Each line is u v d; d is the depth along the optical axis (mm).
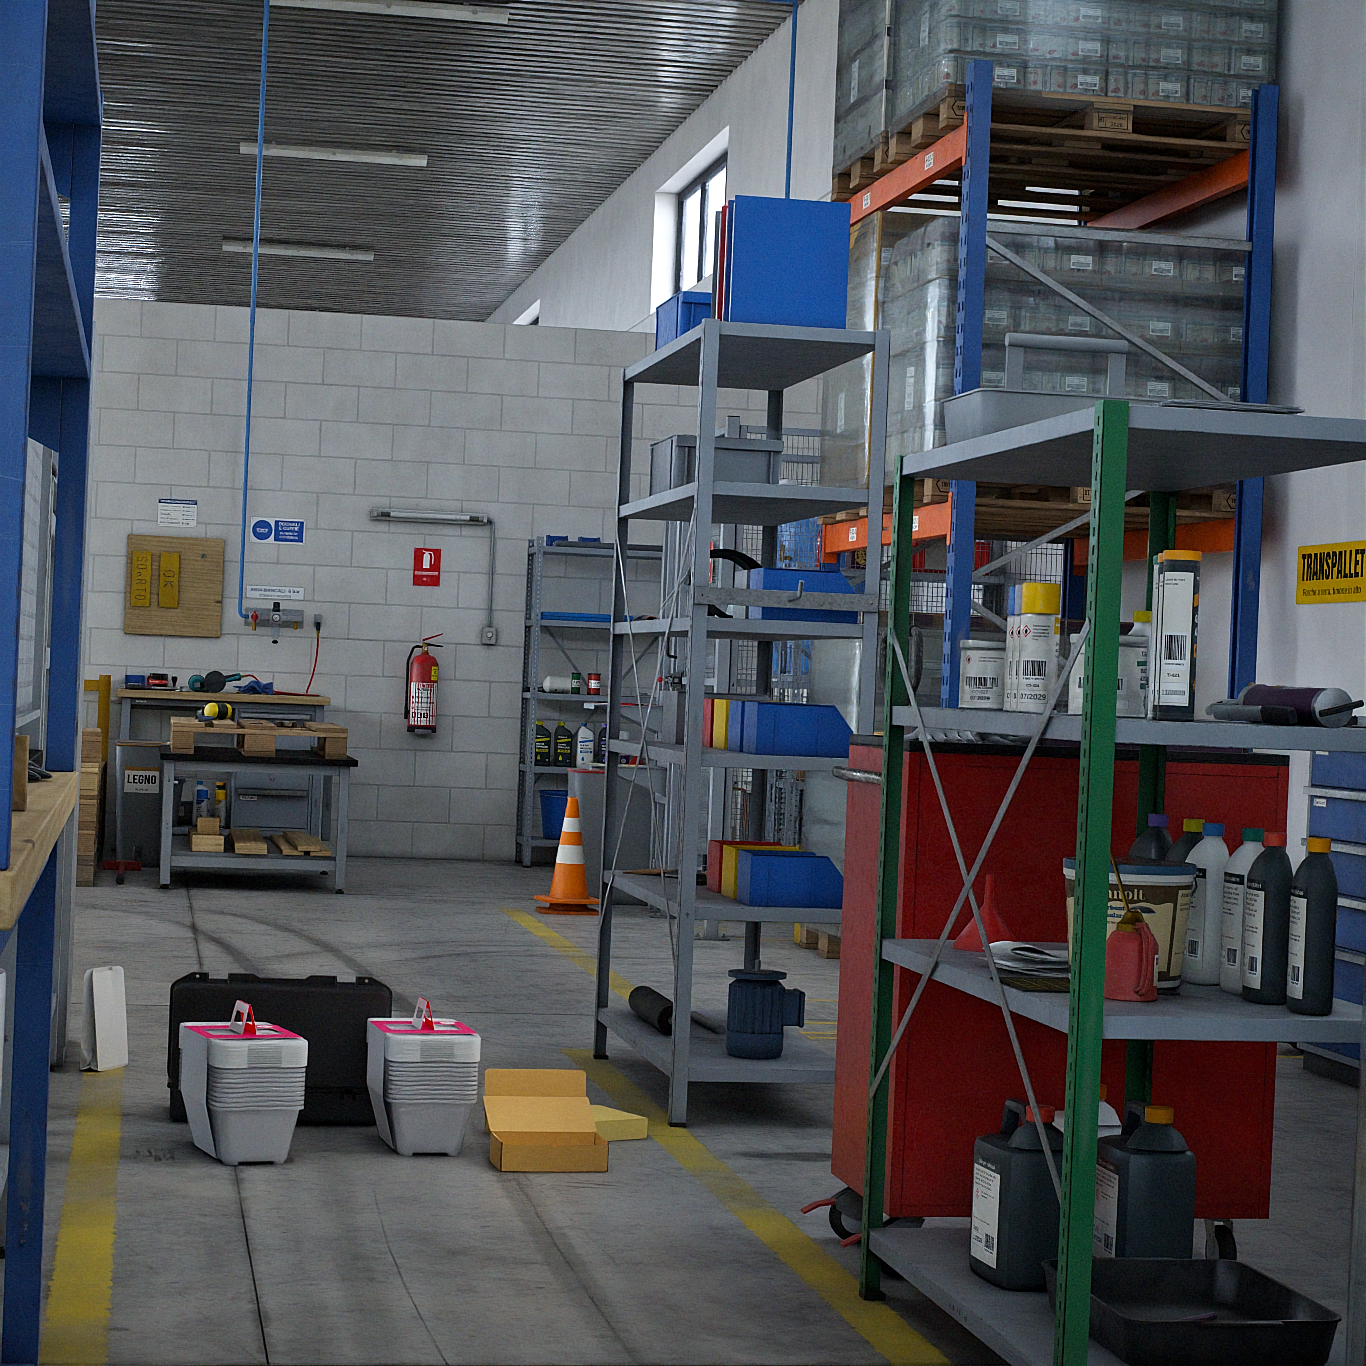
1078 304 9838
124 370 15653
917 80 10314
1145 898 4195
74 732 3610
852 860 5411
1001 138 10704
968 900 5064
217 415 15746
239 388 15766
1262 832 4240
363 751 15905
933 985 5054
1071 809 5097
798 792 13146
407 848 15953
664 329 7735
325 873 14429
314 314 15836
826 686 11281
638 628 7496
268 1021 6449
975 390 4710
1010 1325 4216
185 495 15718
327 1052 6477
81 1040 7231
